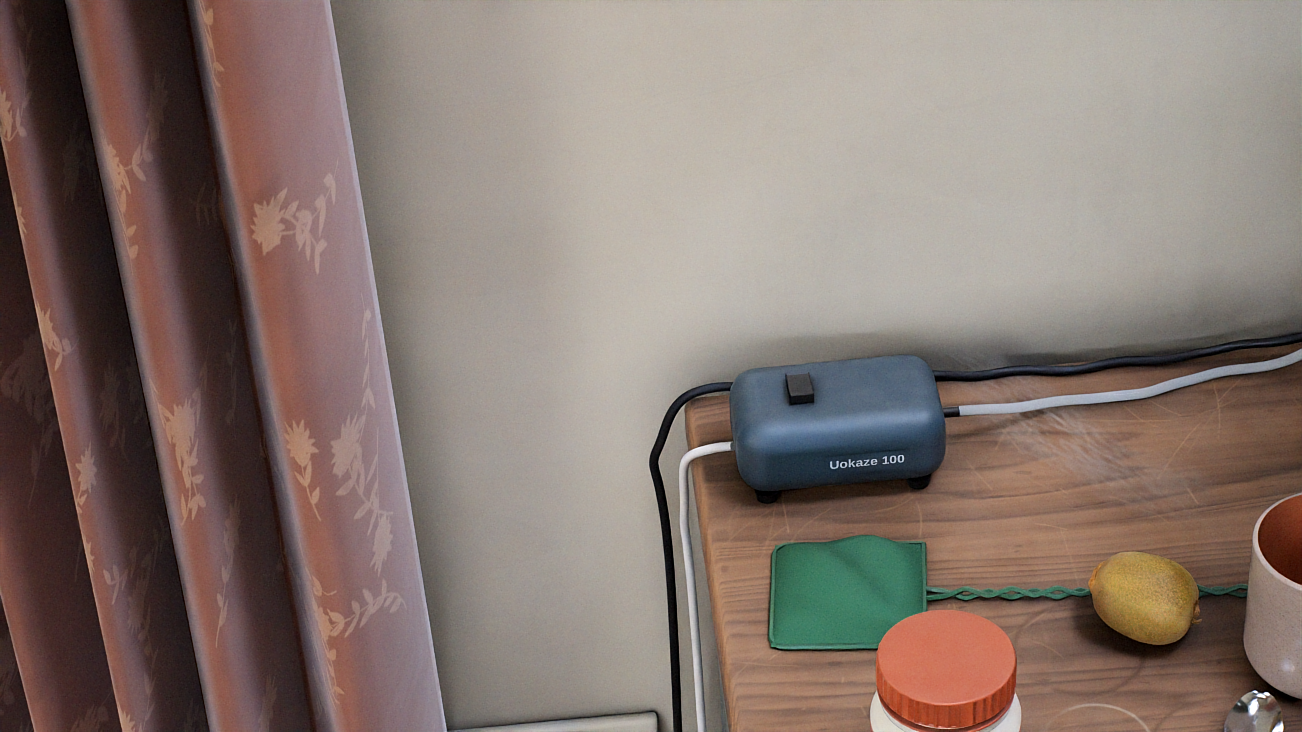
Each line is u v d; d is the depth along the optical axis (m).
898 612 1.608
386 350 1.769
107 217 1.644
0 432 1.623
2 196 1.590
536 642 1.917
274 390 1.599
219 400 1.658
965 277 1.771
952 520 1.682
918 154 1.716
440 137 1.683
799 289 1.767
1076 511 1.683
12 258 1.610
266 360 1.595
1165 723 1.552
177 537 1.689
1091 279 1.780
